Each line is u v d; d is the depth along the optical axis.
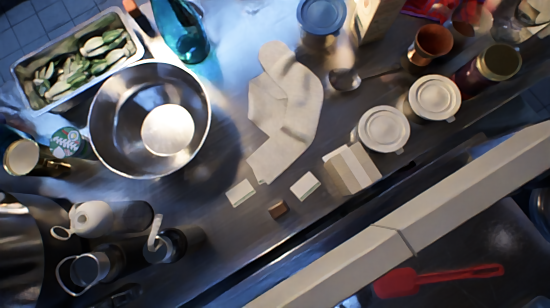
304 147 0.633
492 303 0.581
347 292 0.317
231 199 0.623
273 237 0.604
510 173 0.330
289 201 0.616
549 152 0.332
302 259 0.621
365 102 0.648
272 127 0.646
